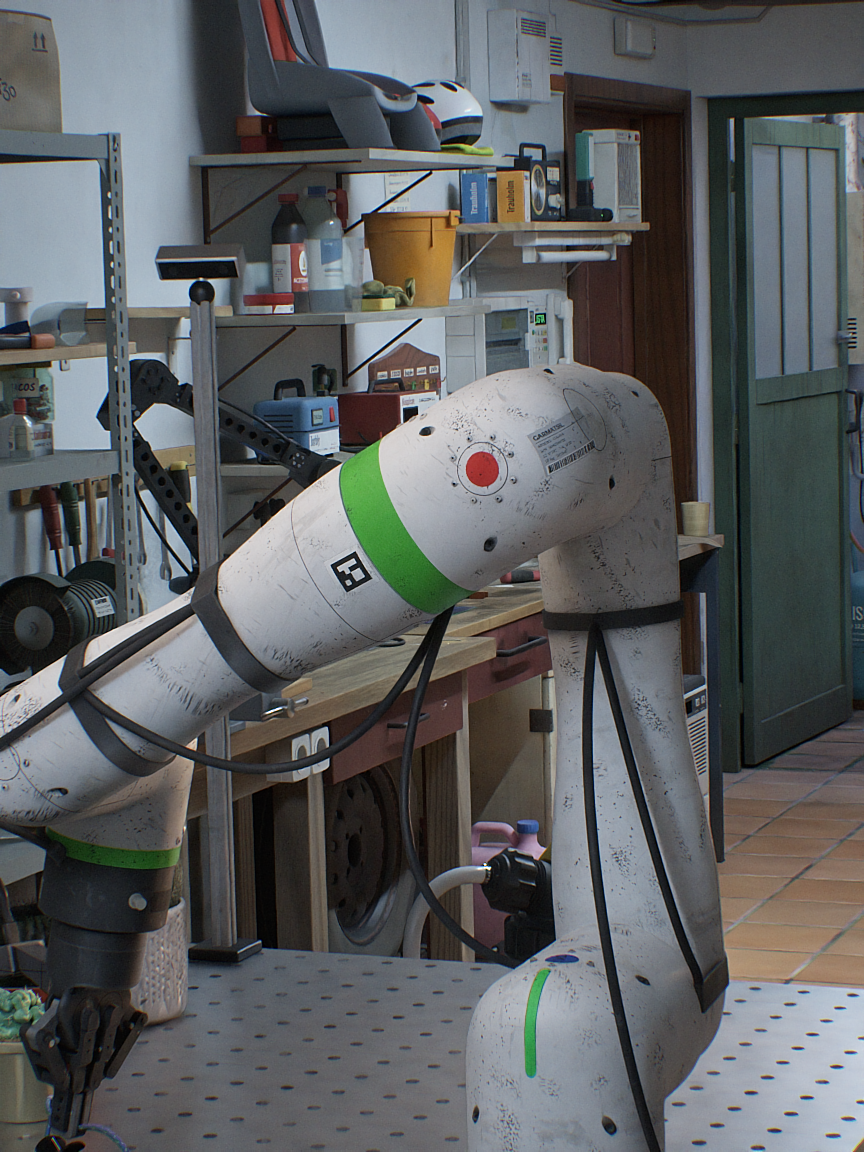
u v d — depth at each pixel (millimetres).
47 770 2115
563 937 2130
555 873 2191
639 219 7686
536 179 7052
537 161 7077
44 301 5222
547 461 1950
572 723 2169
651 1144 1998
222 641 2052
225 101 5889
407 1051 2770
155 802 2253
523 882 4312
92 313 5242
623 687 2149
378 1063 2731
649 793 2150
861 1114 2529
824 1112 2538
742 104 8887
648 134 8797
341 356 6442
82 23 5338
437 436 1977
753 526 9116
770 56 8708
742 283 9024
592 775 1985
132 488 4310
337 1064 2732
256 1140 2502
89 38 5363
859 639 10231
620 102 8219
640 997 2030
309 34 5960
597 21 8025
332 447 5918
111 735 2093
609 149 7502
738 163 8989
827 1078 2642
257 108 5748
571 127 7801
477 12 7181
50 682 2120
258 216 6039
